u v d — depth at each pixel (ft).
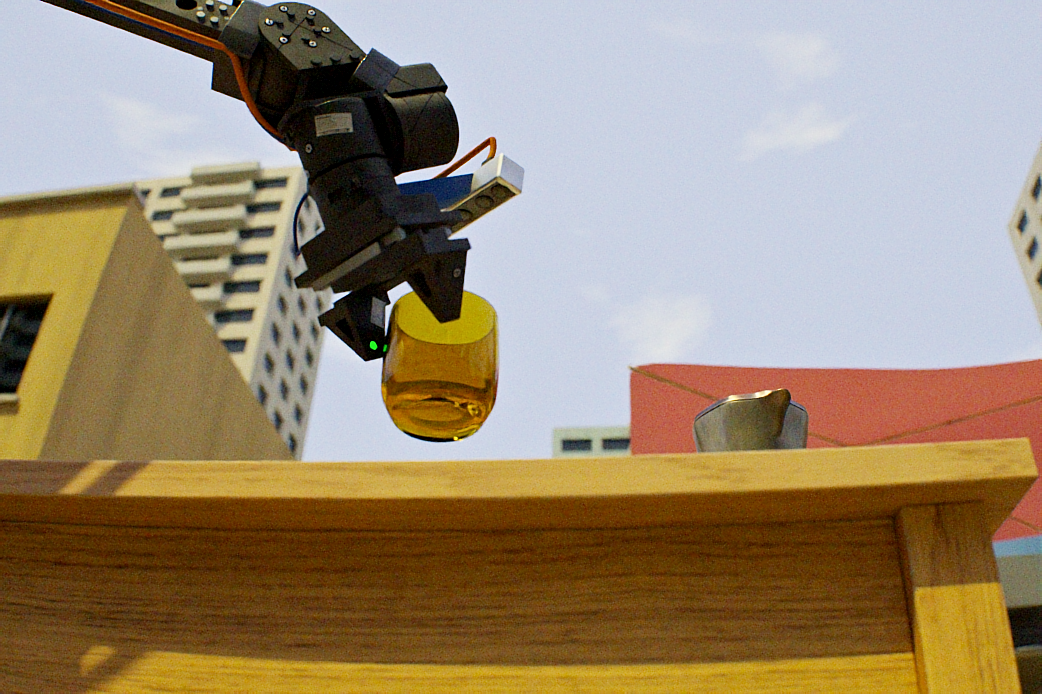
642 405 10.383
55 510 1.764
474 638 1.595
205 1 2.105
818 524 1.645
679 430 10.961
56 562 1.760
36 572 1.750
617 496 1.587
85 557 1.761
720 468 1.592
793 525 1.650
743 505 1.602
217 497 1.666
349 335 2.116
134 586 1.715
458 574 1.669
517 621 1.606
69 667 1.625
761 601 1.575
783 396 2.256
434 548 1.704
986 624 1.445
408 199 1.976
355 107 2.018
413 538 1.720
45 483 1.720
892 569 1.576
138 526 1.794
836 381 9.840
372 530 1.743
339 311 2.106
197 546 1.754
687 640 1.551
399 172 2.125
